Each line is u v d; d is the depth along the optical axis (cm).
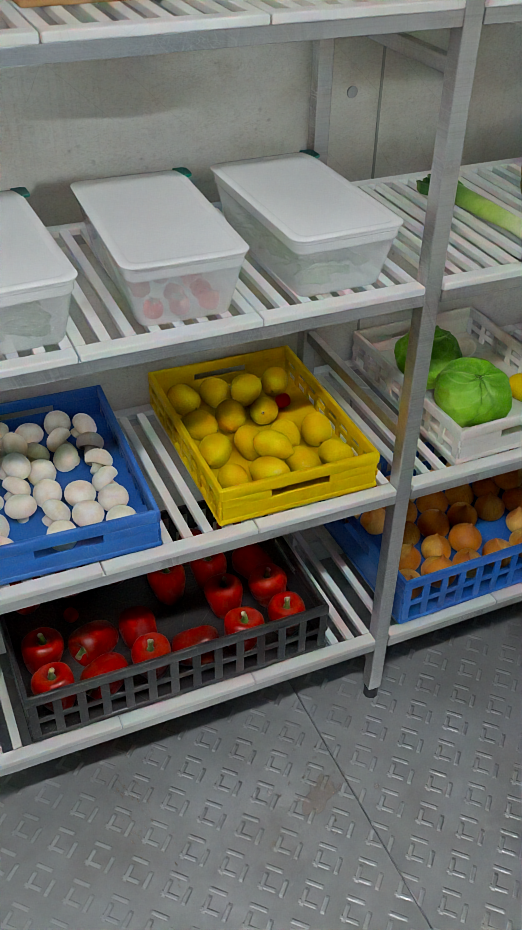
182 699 177.0
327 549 211.6
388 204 166.4
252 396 174.9
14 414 176.6
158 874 169.6
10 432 161.7
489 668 209.5
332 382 204.7
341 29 111.7
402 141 176.4
